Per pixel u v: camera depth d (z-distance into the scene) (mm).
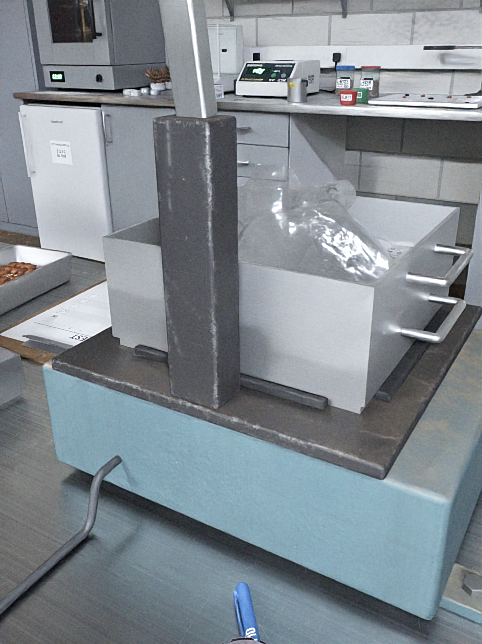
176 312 441
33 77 3538
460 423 481
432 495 409
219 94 2828
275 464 469
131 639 454
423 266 508
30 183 3870
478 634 454
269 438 435
